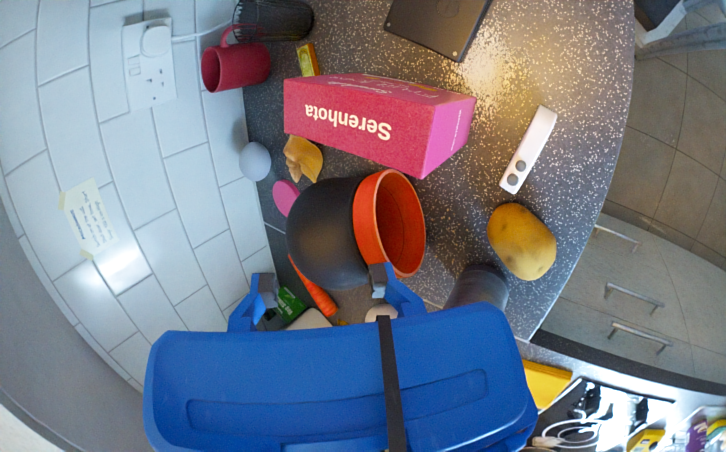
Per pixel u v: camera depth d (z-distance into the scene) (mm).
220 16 368
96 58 220
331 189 308
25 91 127
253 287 153
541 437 388
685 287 361
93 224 299
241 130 512
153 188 389
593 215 220
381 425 93
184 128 406
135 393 374
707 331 206
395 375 103
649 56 386
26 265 175
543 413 360
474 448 88
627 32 117
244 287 644
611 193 797
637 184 699
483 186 292
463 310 137
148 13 257
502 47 210
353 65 319
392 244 361
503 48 210
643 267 477
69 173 244
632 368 234
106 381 274
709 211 430
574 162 215
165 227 428
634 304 383
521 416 97
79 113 231
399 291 156
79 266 283
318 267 298
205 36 365
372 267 171
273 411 94
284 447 79
